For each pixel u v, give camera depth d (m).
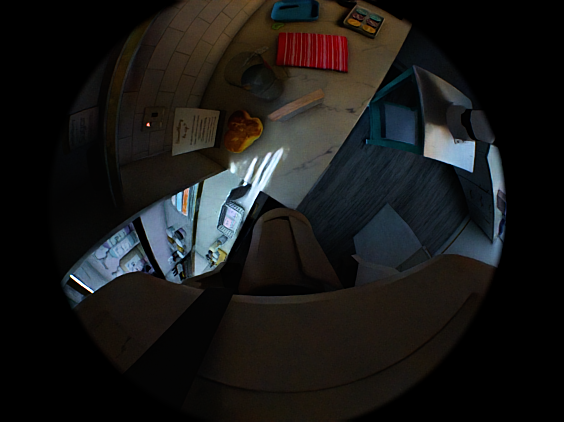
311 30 0.199
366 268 0.069
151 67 0.143
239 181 0.742
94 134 0.075
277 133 0.435
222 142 0.505
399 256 0.734
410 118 0.567
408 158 0.927
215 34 0.195
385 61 0.184
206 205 0.910
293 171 0.482
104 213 0.158
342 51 0.217
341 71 0.264
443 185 0.821
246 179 0.551
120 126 0.188
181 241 0.651
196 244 1.217
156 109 0.275
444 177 0.782
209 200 0.878
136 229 0.244
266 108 0.402
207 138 0.455
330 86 0.310
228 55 0.312
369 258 1.048
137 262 0.361
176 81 0.265
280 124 0.418
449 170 0.713
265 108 0.403
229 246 1.038
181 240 0.655
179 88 0.299
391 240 0.904
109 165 0.123
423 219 1.090
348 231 1.499
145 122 0.268
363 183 1.216
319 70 0.290
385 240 0.976
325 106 0.349
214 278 0.076
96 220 0.133
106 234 0.141
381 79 0.233
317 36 0.204
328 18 0.139
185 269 0.876
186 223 0.956
